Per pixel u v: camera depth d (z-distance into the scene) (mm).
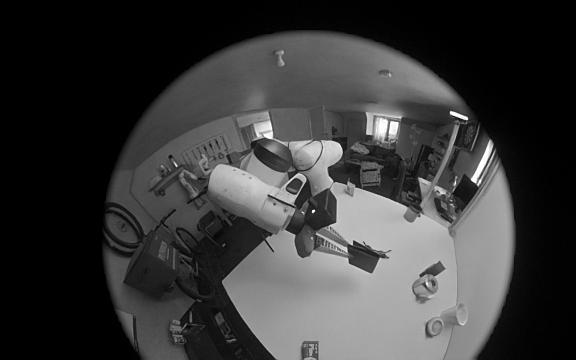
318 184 431
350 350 249
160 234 1030
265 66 294
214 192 145
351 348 252
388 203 658
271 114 1737
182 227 1535
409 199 1140
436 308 244
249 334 898
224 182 143
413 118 1665
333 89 963
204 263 1560
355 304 342
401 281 355
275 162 197
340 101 1620
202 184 1564
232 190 149
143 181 580
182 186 1253
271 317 346
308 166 326
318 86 860
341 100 1538
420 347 183
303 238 204
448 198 783
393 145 3527
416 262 386
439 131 1257
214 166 1565
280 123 2048
